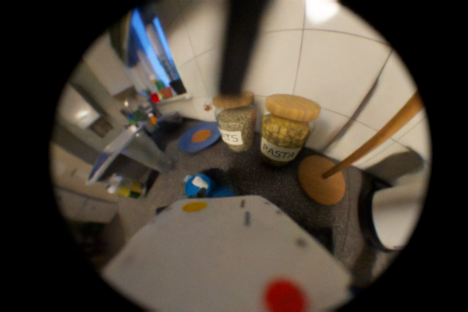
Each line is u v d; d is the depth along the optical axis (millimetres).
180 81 305
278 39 76
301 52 79
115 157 134
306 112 83
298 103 98
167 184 216
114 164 140
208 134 327
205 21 68
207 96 284
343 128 134
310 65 90
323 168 178
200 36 102
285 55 96
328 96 113
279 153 154
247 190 189
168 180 225
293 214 141
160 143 369
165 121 373
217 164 243
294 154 151
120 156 154
